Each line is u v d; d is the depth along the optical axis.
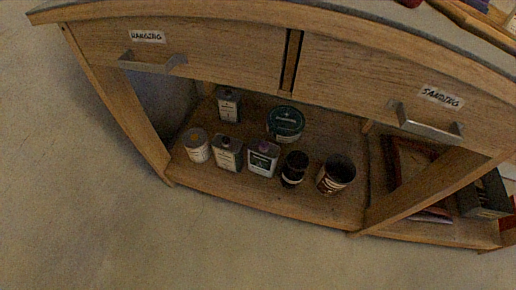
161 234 0.790
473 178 0.290
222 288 0.674
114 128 0.674
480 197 0.703
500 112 0.166
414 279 0.668
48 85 0.382
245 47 0.229
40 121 0.380
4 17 0.222
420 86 0.193
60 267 0.460
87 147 0.561
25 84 0.318
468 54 0.125
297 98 0.269
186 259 0.735
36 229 0.383
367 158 0.908
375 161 0.877
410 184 0.482
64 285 0.468
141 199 0.882
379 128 1.011
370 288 0.667
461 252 0.713
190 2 0.173
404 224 0.684
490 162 0.244
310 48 0.207
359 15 0.142
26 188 0.355
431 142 0.966
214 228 0.828
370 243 0.791
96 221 0.637
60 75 0.410
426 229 0.663
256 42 0.219
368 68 0.202
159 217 0.837
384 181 0.810
